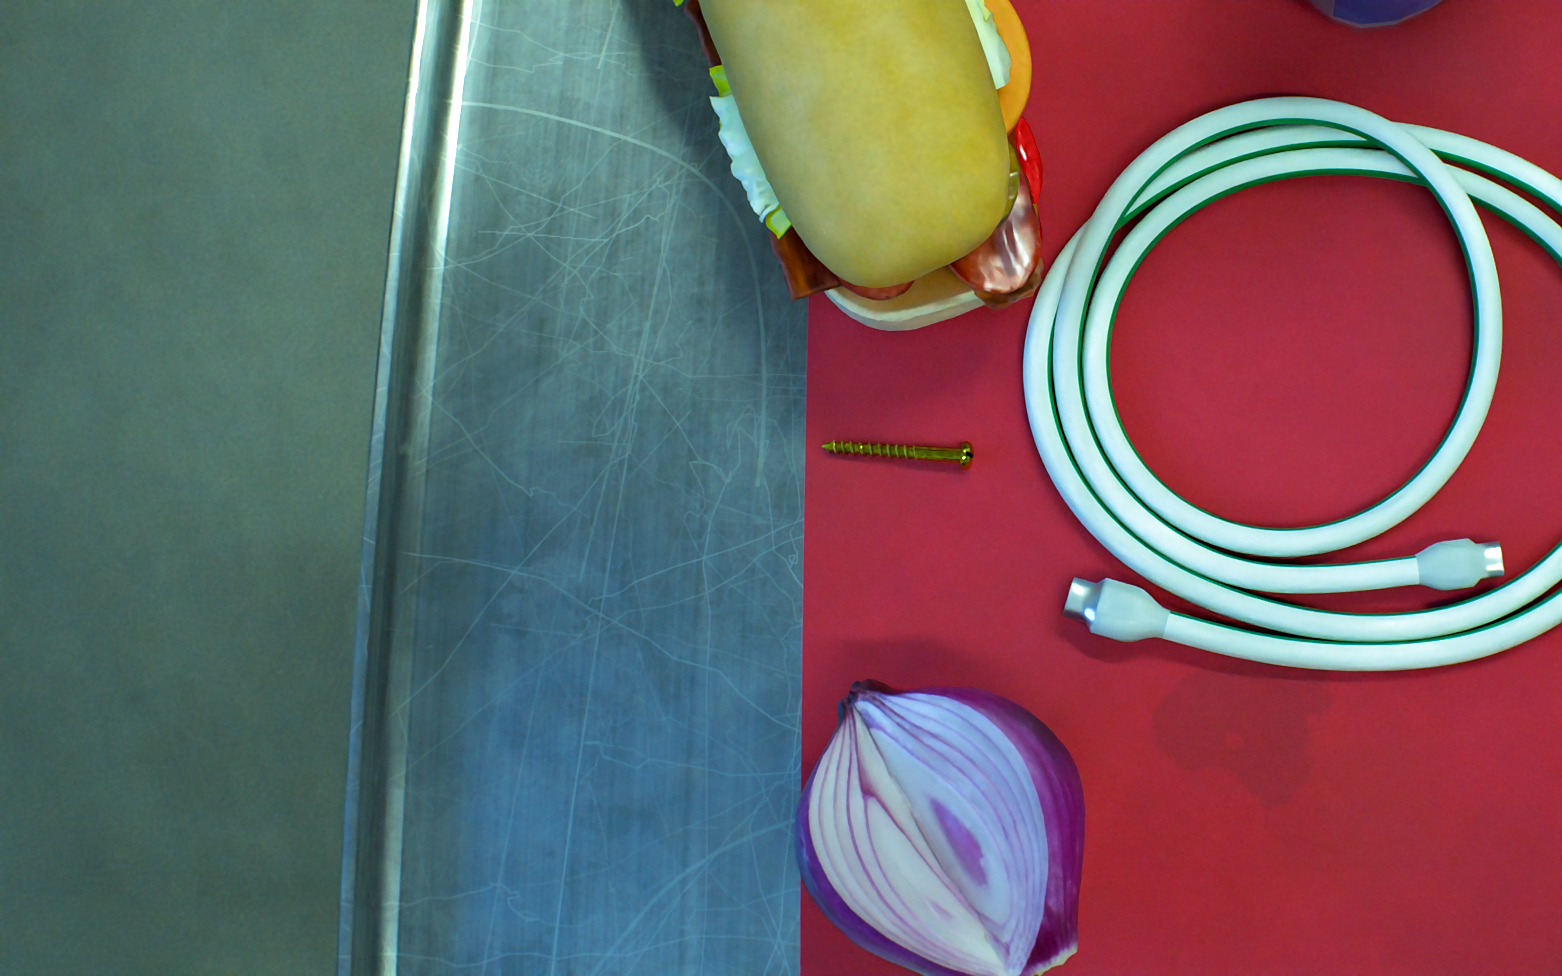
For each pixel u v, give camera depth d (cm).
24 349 150.0
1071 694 58.1
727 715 58.4
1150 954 56.5
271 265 150.4
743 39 54.2
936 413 59.9
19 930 140.8
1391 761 57.3
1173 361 59.9
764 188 56.0
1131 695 58.0
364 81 153.0
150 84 154.0
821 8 53.2
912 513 59.3
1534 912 56.2
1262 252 60.4
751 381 60.4
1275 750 57.5
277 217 151.1
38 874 141.6
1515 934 56.1
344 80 153.2
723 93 57.1
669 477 59.9
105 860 141.7
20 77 154.8
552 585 59.4
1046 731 53.8
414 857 57.9
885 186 53.1
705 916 57.2
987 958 52.3
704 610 59.0
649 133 62.1
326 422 147.7
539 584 59.4
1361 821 56.9
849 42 53.1
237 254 150.7
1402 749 57.3
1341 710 57.6
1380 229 60.4
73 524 147.0
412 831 58.1
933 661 58.4
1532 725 57.3
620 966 57.0
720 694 58.5
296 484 146.8
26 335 150.3
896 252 53.7
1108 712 57.9
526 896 57.6
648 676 58.7
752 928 57.1
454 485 60.1
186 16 155.0
